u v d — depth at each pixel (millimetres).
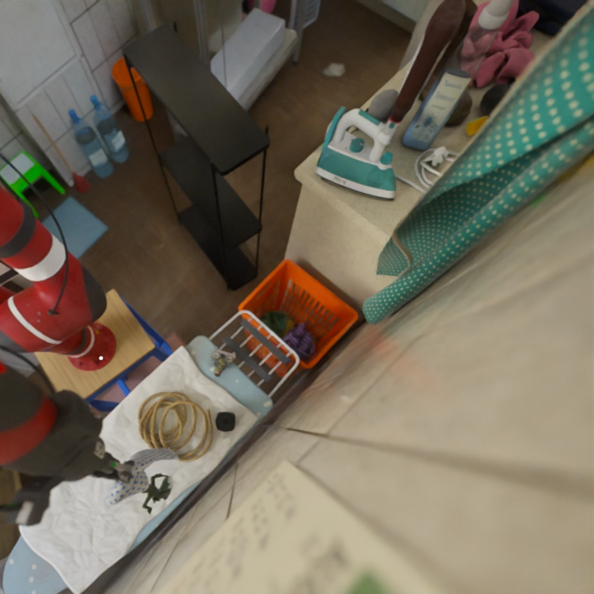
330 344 937
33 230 396
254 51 1604
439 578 64
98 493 640
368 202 706
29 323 517
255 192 1738
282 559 125
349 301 1014
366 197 709
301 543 123
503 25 698
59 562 620
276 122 1814
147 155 1841
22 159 1642
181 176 1282
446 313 230
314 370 1078
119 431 656
